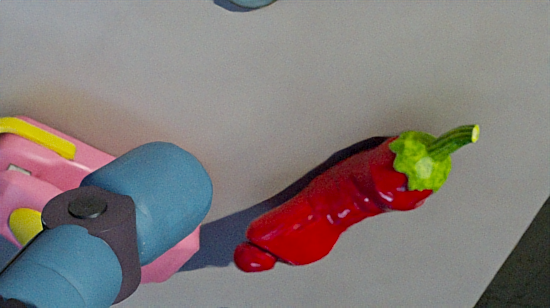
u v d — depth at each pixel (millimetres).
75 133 368
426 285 446
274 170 383
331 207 363
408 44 329
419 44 329
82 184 143
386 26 323
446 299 455
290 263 384
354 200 356
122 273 134
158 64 339
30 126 352
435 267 434
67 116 361
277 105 354
